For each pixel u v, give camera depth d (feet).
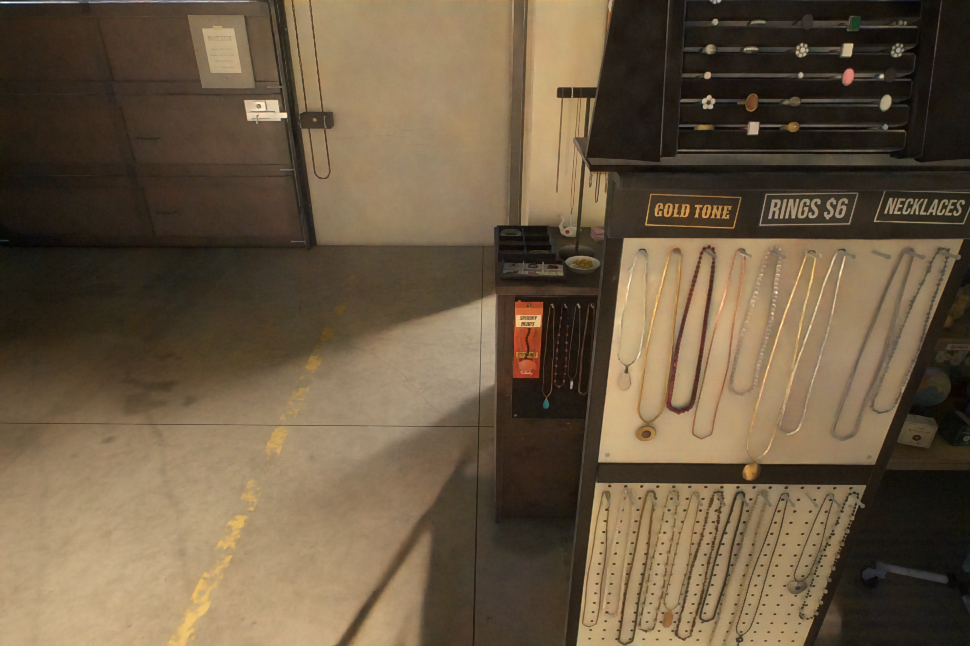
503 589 6.771
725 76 2.269
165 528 7.557
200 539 7.403
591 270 6.237
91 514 7.764
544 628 6.352
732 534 3.342
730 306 2.686
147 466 8.556
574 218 7.544
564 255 6.596
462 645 6.188
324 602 6.630
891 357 2.774
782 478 3.131
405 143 14.869
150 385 10.340
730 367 2.835
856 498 3.148
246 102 14.247
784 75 2.250
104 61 13.885
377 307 12.918
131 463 8.612
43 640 6.244
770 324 2.702
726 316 2.710
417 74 14.123
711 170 2.236
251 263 15.062
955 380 8.275
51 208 15.598
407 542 7.356
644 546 3.396
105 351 11.335
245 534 7.470
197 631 6.330
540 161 7.220
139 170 15.055
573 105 6.916
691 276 2.621
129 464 8.593
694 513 3.272
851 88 2.215
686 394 2.910
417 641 6.227
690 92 2.226
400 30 13.693
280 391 10.175
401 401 9.918
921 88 2.200
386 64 14.032
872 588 6.770
